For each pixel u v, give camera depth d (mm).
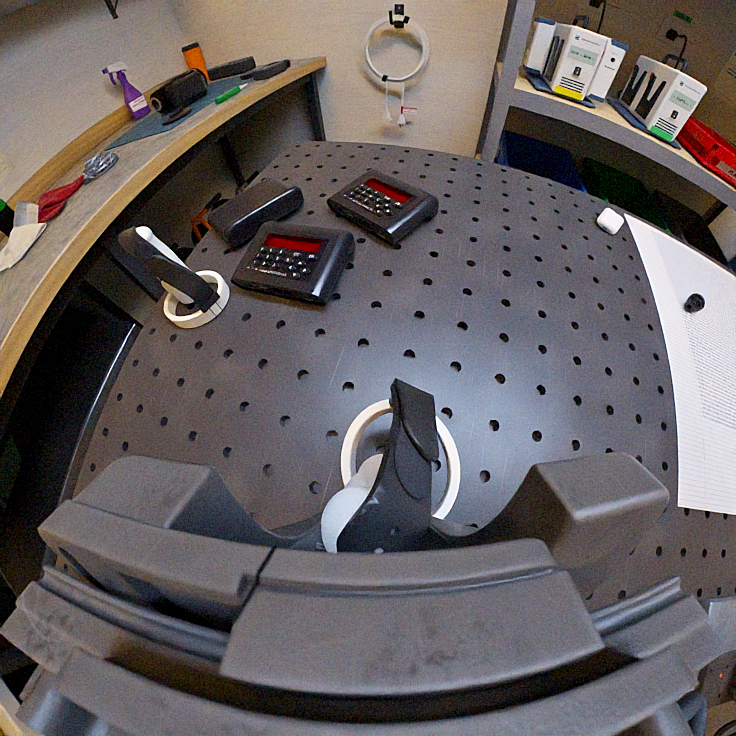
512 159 881
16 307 250
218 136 543
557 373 274
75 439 442
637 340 286
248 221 334
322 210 387
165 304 310
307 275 293
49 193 370
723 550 171
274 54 705
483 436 254
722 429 228
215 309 310
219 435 264
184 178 1031
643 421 246
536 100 418
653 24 259
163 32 514
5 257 328
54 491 395
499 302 310
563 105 401
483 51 571
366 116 939
